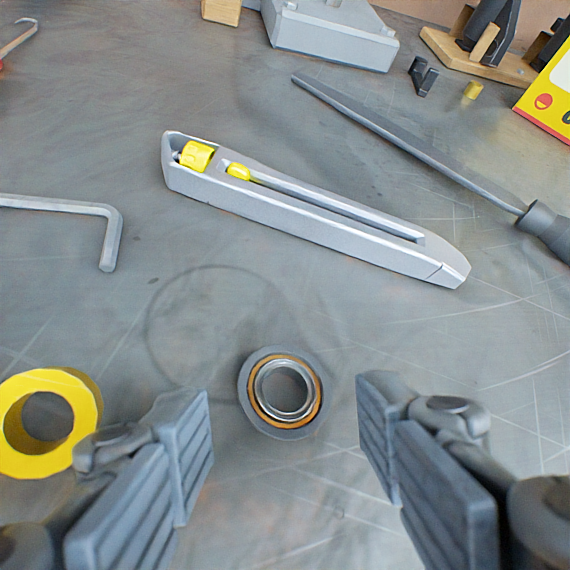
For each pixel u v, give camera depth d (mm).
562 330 195
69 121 186
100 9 268
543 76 356
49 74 204
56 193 156
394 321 166
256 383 123
